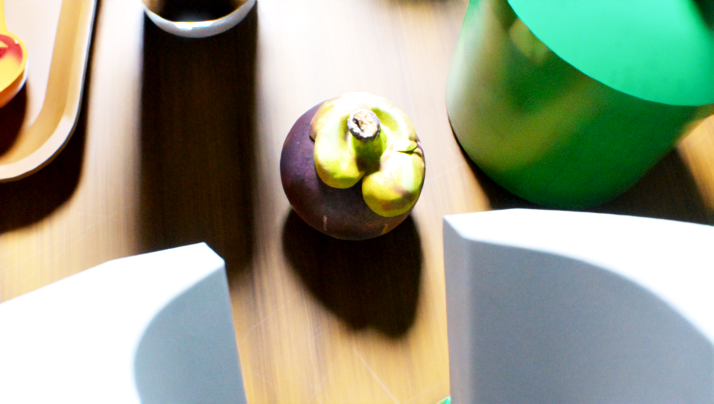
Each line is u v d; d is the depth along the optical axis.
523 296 0.065
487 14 0.254
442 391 0.280
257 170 0.313
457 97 0.310
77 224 0.295
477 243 0.072
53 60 0.323
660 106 0.221
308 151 0.264
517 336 0.068
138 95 0.323
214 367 0.067
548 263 0.061
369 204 0.258
